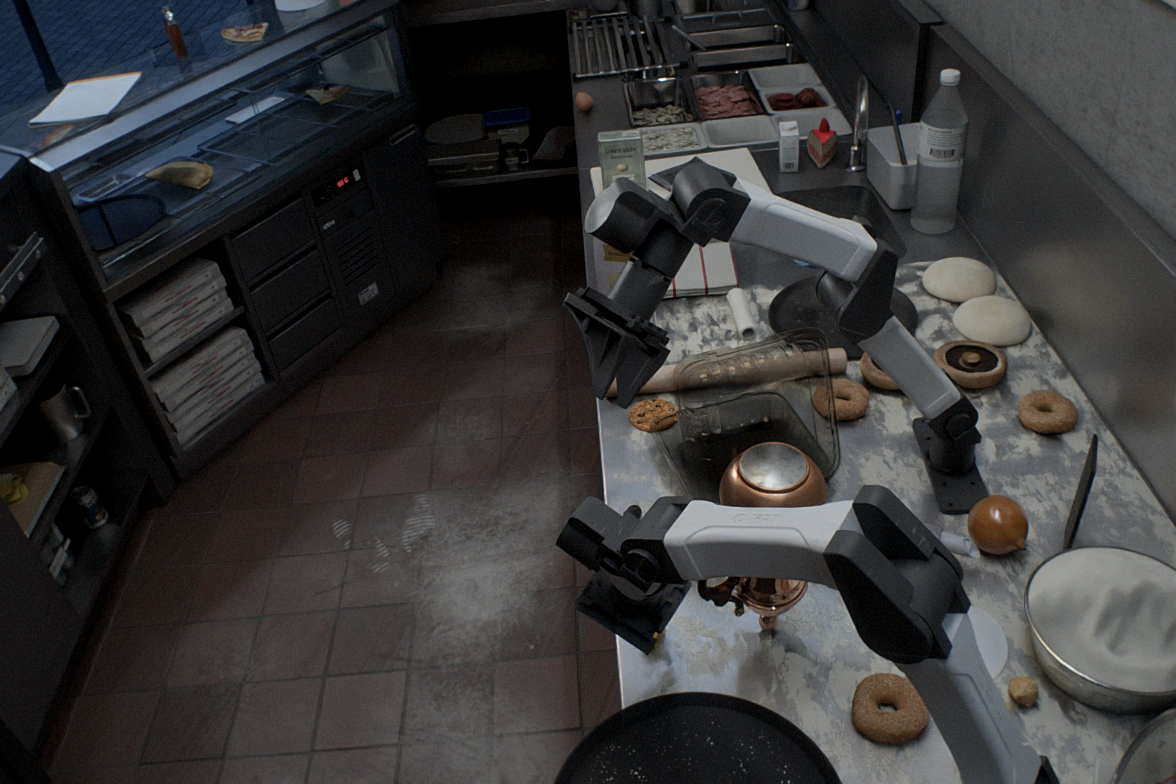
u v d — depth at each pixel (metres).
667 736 1.134
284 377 3.101
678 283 1.851
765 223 1.097
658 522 0.955
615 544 0.999
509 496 2.777
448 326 3.489
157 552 2.734
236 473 2.969
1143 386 1.355
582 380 3.166
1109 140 1.459
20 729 2.066
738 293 1.787
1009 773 0.857
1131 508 1.336
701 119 2.479
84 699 2.354
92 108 2.453
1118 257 1.385
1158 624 1.114
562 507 2.723
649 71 2.888
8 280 2.134
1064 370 1.580
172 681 2.377
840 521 0.821
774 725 1.129
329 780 2.128
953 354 1.591
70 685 2.392
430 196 3.446
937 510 1.370
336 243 3.129
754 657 1.209
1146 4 1.312
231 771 2.164
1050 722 1.098
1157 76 1.309
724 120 2.461
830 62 2.632
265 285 2.931
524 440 2.961
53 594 2.253
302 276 3.046
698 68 2.876
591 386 3.139
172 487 2.917
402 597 2.522
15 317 2.448
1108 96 1.444
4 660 2.041
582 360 3.250
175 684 2.369
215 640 2.466
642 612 1.084
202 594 2.593
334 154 2.986
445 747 2.168
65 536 2.598
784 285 1.852
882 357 1.252
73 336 2.493
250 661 2.405
